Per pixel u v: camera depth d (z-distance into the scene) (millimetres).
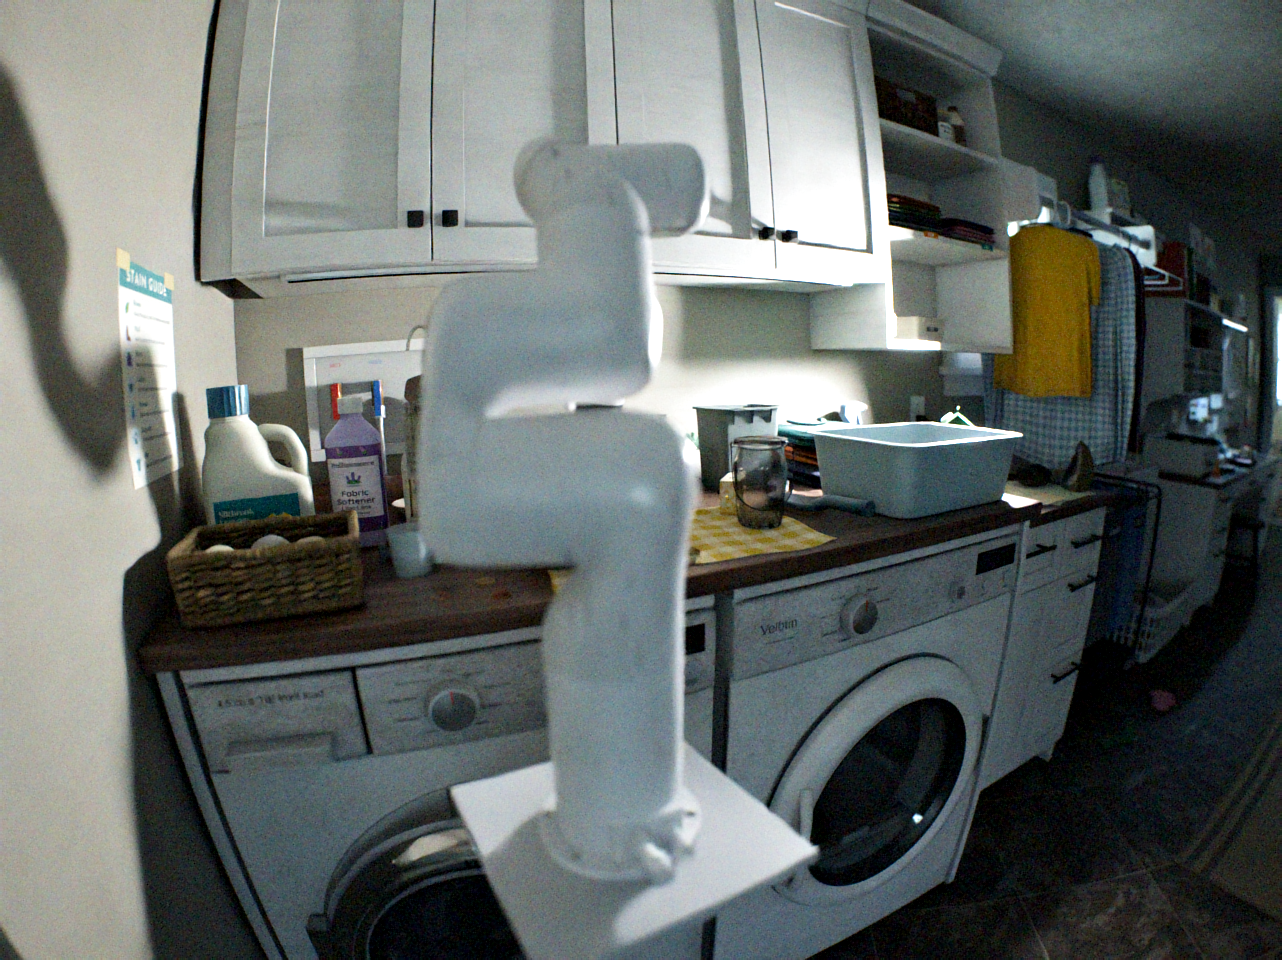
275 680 638
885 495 1010
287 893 675
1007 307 1605
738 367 1641
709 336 1596
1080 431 1565
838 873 1024
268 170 893
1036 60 1669
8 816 263
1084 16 1296
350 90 916
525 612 712
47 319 410
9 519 344
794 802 905
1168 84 1518
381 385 1281
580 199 417
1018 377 1668
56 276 421
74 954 274
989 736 1176
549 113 1050
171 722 597
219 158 866
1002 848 1335
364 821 702
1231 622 2259
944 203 1754
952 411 1979
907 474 966
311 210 935
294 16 847
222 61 827
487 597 730
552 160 438
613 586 363
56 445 431
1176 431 2853
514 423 370
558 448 355
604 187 421
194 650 579
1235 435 3461
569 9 1022
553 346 385
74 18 353
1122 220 2073
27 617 353
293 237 925
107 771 431
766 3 1155
